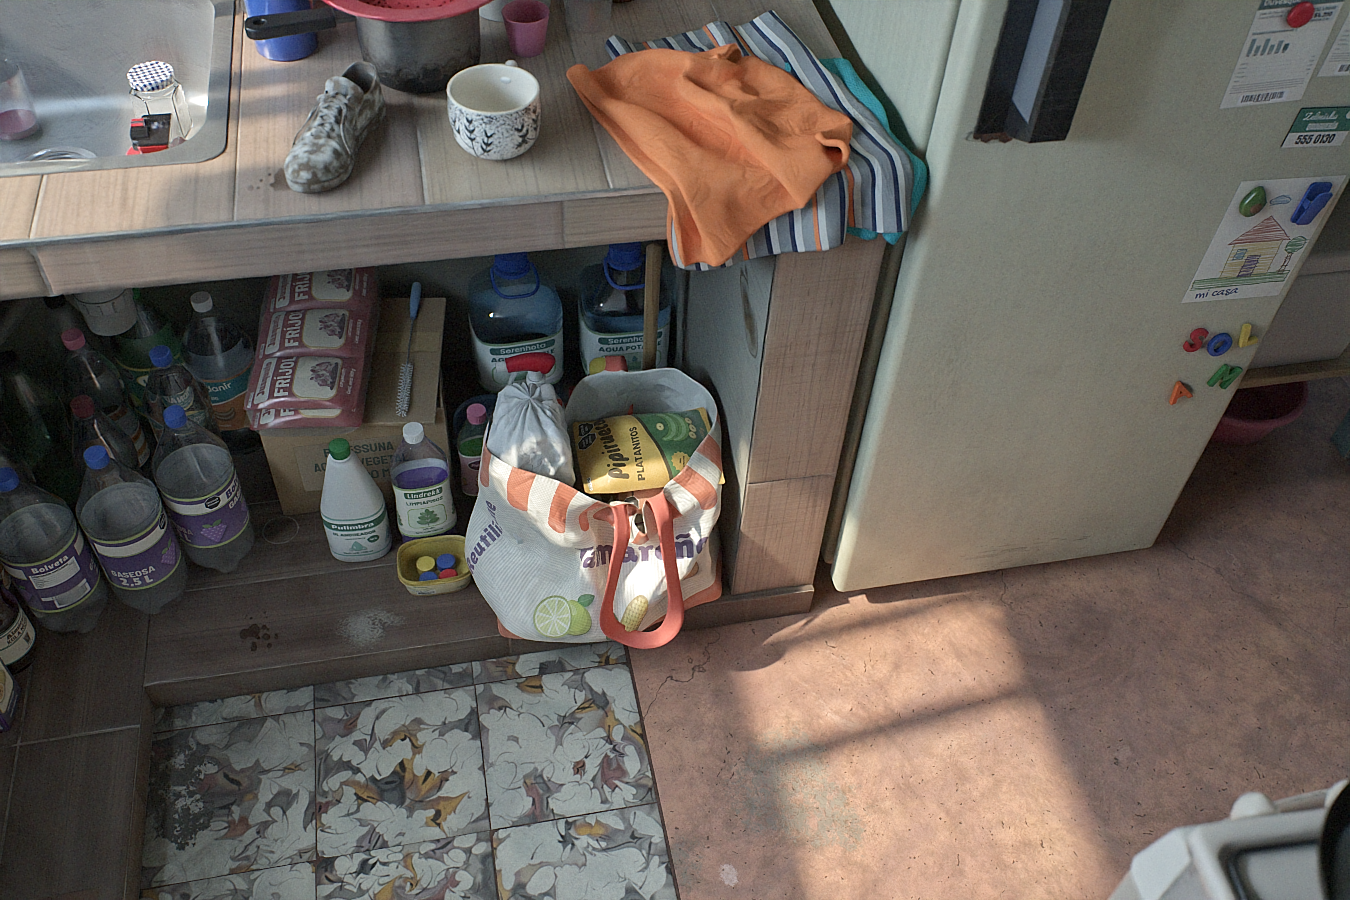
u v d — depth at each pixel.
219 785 1.863
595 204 1.410
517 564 1.916
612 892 1.779
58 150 1.671
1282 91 1.463
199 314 2.192
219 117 1.458
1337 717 2.028
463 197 1.383
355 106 1.397
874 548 1.995
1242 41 1.398
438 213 1.376
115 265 1.342
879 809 1.883
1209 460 2.399
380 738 1.925
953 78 1.375
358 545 2.025
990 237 1.542
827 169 1.413
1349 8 1.394
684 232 1.439
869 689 2.024
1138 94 1.424
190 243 1.341
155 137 1.603
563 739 1.938
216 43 1.566
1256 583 2.205
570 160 1.439
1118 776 1.939
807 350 1.655
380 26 1.438
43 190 1.359
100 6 1.650
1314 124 1.510
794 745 1.950
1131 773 1.944
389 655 1.962
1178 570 2.216
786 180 1.414
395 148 1.439
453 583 2.005
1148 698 2.036
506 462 1.770
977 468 1.892
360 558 2.052
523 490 1.780
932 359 1.688
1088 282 1.638
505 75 1.437
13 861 1.700
